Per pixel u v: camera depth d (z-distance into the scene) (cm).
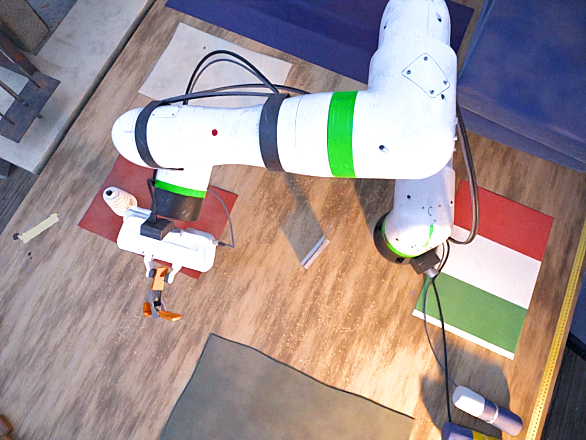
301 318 104.2
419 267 101.6
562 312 104.7
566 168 115.6
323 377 100.4
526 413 98.3
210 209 111.9
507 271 107.6
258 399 98.8
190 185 77.3
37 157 116.0
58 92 121.7
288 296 105.7
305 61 124.8
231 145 59.5
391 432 97.0
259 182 114.1
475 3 131.0
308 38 126.9
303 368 101.0
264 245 109.3
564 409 170.1
